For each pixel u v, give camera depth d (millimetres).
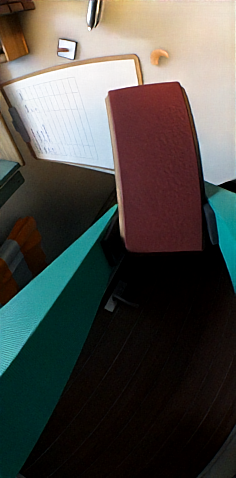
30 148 490
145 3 115
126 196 52
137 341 725
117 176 56
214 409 449
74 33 194
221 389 492
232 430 341
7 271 503
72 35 198
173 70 178
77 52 222
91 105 293
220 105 176
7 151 485
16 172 502
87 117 319
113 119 50
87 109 304
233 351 566
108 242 56
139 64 196
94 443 498
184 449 377
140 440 466
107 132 324
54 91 303
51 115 357
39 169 575
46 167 597
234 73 130
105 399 614
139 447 446
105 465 417
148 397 577
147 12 126
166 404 538
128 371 663
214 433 374
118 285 880
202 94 181
